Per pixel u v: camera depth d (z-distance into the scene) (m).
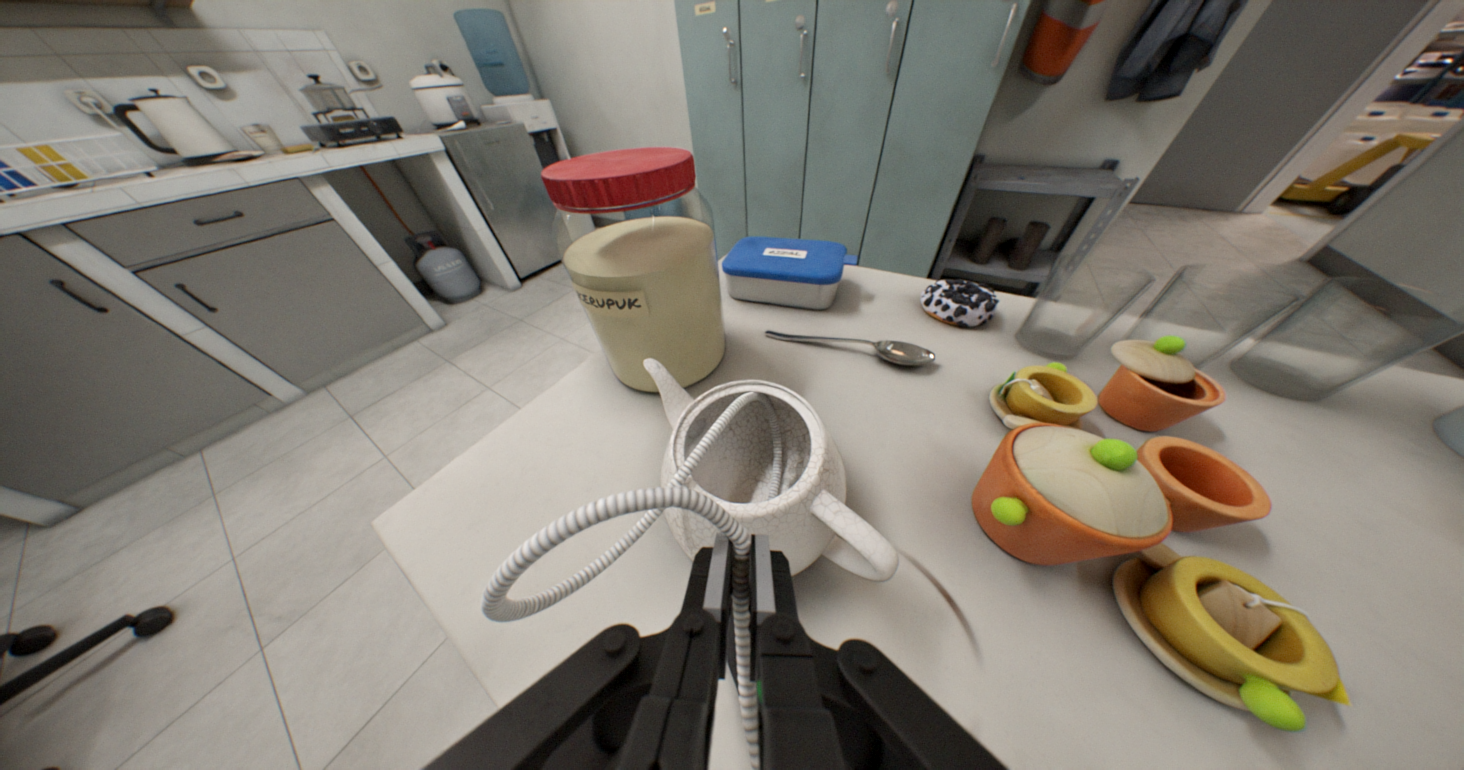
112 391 1.062
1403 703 0.148
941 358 0.345
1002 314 0.396
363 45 1.613
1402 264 1.384
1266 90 1.964
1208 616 0.151
